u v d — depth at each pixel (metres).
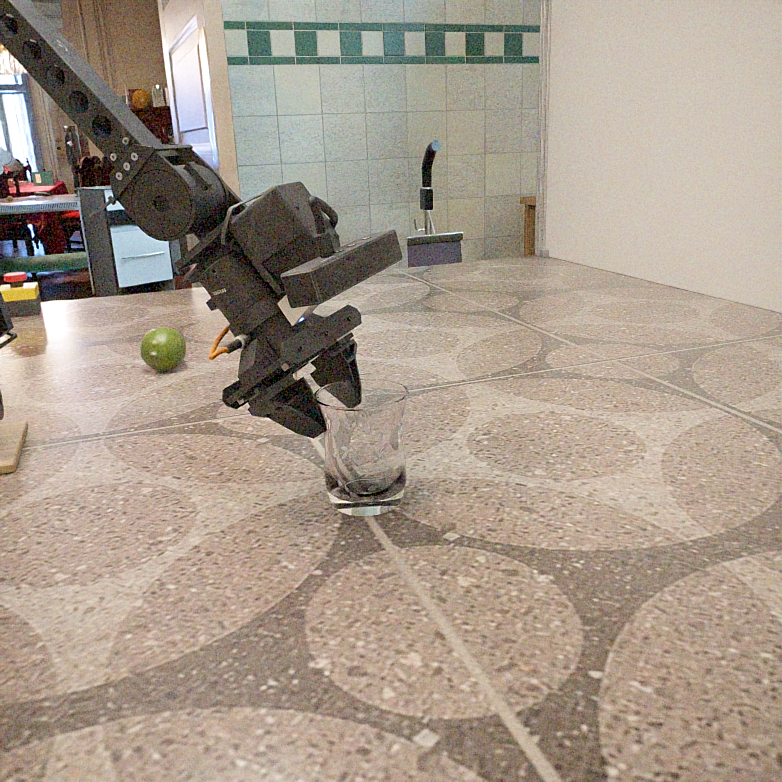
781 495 0.647
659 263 1.539
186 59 1.955
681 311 1.306
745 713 0.409
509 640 0.476
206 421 0.875
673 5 1.401
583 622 0.490
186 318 1.404
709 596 0.512
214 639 0.488
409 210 2.687
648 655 0.457
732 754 0.383
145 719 0.422
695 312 1.295
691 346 1.096
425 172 2.320
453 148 2.679
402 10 2.481
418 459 0.749
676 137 1.442
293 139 2.471
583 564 0.556
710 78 1.341
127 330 1.330
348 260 0.566
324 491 0.688
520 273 1.721
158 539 0.616
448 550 0.582
